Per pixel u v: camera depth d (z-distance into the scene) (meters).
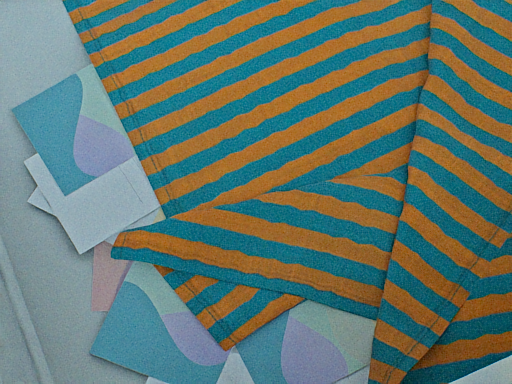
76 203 0.715
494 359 0.646
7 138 0.749
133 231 0.691
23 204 0.726
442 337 0.653
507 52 0.740
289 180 0.707
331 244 0.676
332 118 0.723
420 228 0.672
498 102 0.724
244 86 0.738
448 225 0.678
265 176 0.709
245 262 0.681
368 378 0.638
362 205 0.683
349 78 0.736
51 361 0.677
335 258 0.673
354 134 0.717
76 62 0.771
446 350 0.651
